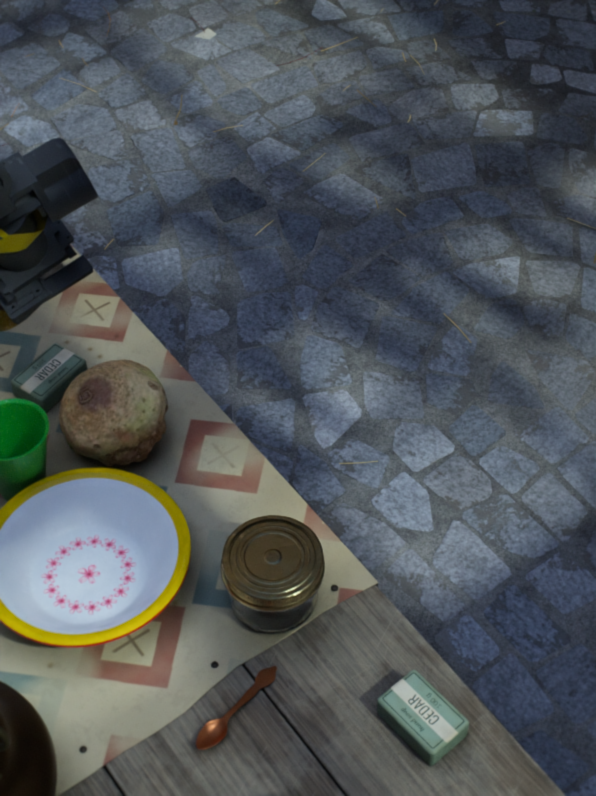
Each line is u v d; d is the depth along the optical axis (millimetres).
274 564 1430
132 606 1473
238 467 1614
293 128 3261
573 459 2609
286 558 1435
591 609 2397
